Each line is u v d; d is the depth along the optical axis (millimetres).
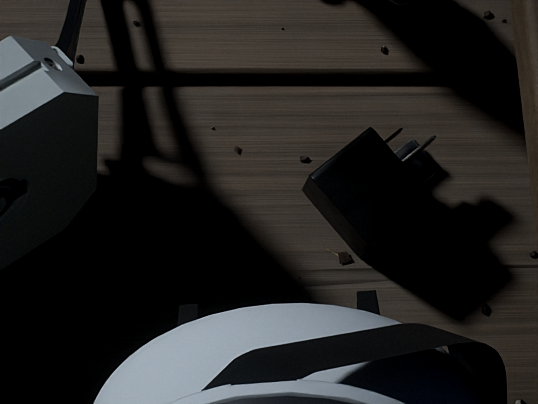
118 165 443
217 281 439
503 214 448
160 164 444
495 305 443
